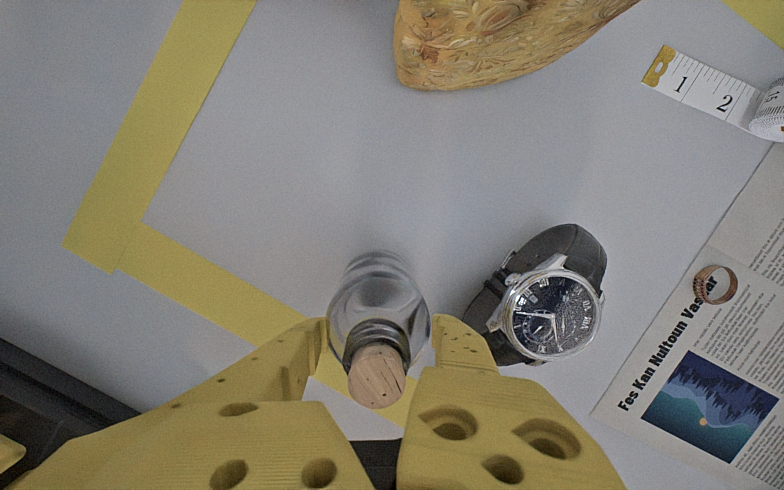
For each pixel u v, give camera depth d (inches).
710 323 7.37
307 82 6.58
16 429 6.12
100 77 6.54
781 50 6.54
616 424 7.73
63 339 7.36
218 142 6.74
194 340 7.38
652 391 7.61
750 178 6.89
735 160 6.86
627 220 7.03
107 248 7.05
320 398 7.62
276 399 2.73
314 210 6.96
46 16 6.37
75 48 6.46
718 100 6.65
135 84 6.56
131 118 6.65
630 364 7.51
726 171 6.89
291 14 6.39
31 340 7.36
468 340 3.37
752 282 7.23
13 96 6.59
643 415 7.70
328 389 7.58
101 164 6.78
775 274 7.21
